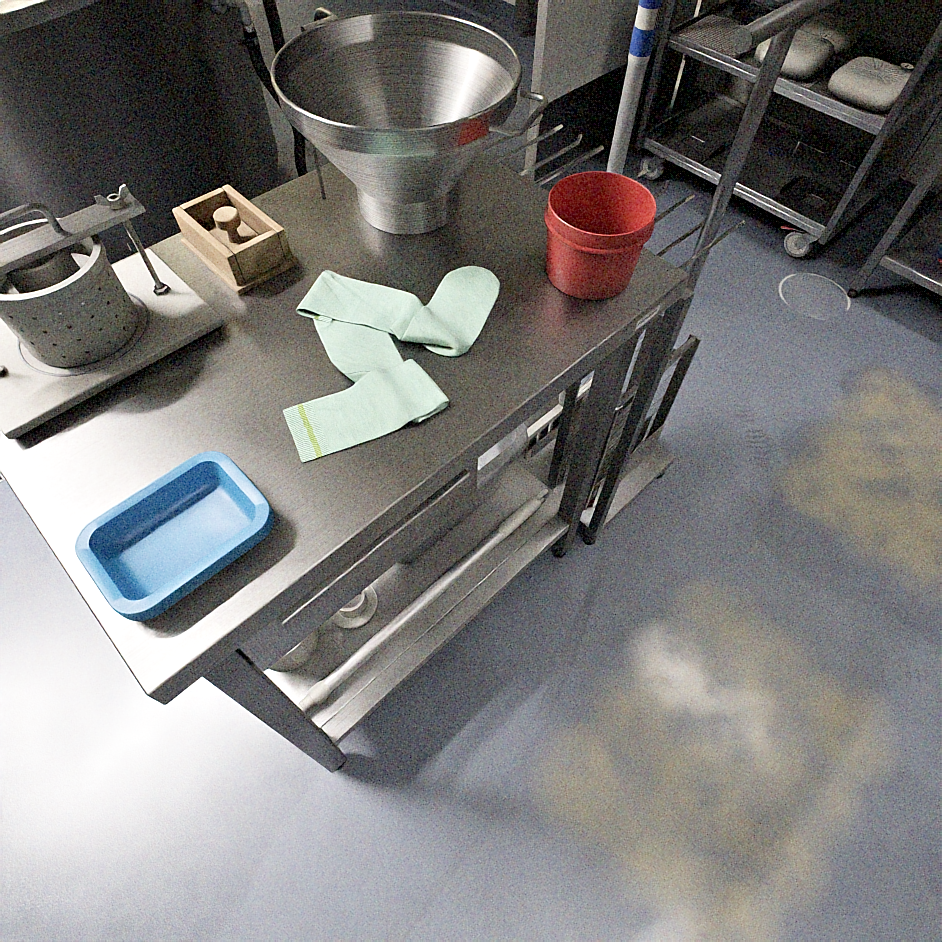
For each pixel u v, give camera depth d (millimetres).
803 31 1967
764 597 1520
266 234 785
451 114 886
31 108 1368
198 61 1653
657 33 2418
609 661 1426
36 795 1253
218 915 1151
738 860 1216
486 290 813
